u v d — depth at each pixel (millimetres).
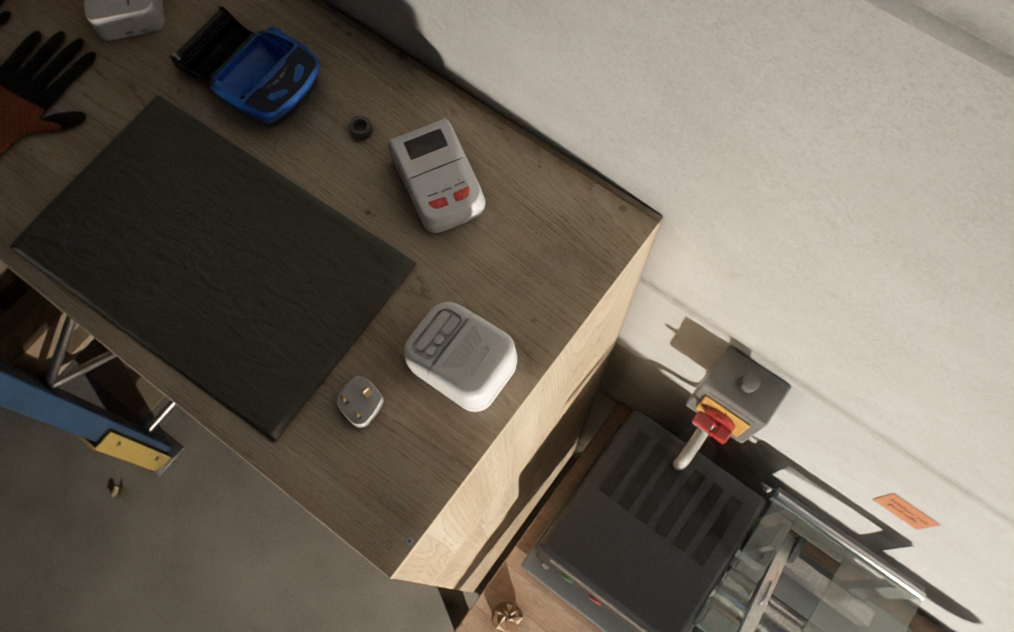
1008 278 668
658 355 1330
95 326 905
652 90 768
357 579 2424
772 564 1272
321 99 1005
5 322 2004
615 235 939
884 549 1391
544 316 905
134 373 2644
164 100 1000
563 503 1616
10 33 1043
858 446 1120
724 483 1303
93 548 2460
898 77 575
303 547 2456
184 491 2516
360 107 1001
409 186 918
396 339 897
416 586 2416
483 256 931
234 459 2549
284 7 1054
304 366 881
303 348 889
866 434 1074
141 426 2486
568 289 916
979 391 826
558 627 1538
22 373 1865
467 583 1856
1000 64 519
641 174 904
